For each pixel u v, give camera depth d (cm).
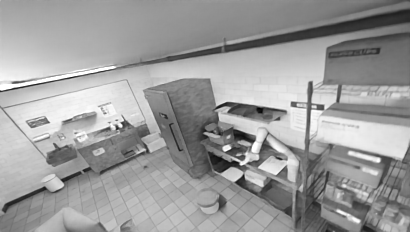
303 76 156.9
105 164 369.2
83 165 392.0
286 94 177.9
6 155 313.1
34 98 316.1
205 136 281.9
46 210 302.8
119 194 307.3
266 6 30.2
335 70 97.6
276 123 205.6
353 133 101.5
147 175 344.1
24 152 326.6
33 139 322.1
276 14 43.6
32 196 347.7
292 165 155.1
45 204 318.0
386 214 115.3
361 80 91.4
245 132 255.8
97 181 355.5
